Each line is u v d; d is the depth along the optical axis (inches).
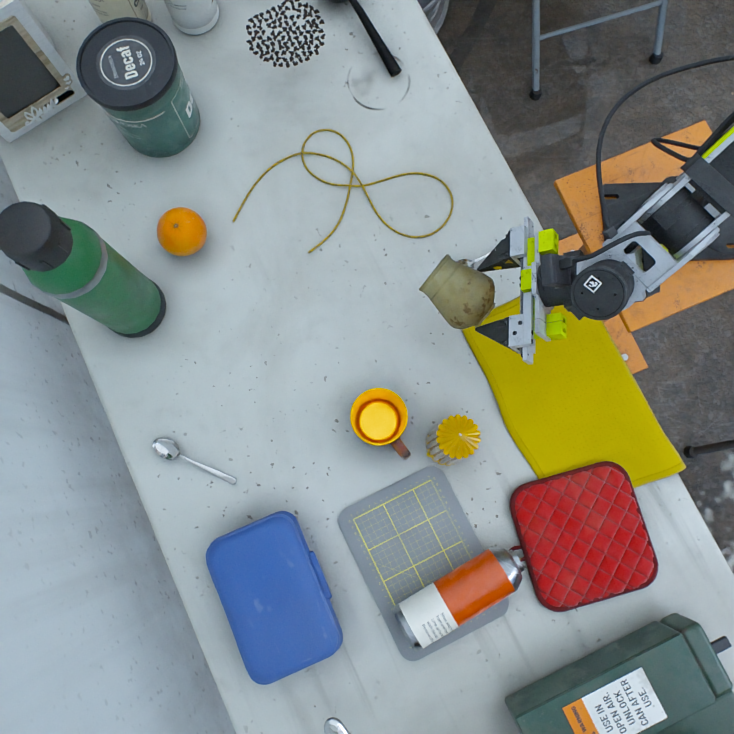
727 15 76.38
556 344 40.38
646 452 38.89
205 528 38.84
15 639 29.12
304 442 39.63
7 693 26.93
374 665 37.45
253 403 40.06
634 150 41.55
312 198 42.26
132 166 42.78
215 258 41.65
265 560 35.66
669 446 39.02
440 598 35.49
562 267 29.93
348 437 39.65
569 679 34.95
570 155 73.68
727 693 34.27
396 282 41.25
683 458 67.88
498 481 39.10
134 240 41.92
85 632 35.01
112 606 39.23
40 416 41.68
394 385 40.15
